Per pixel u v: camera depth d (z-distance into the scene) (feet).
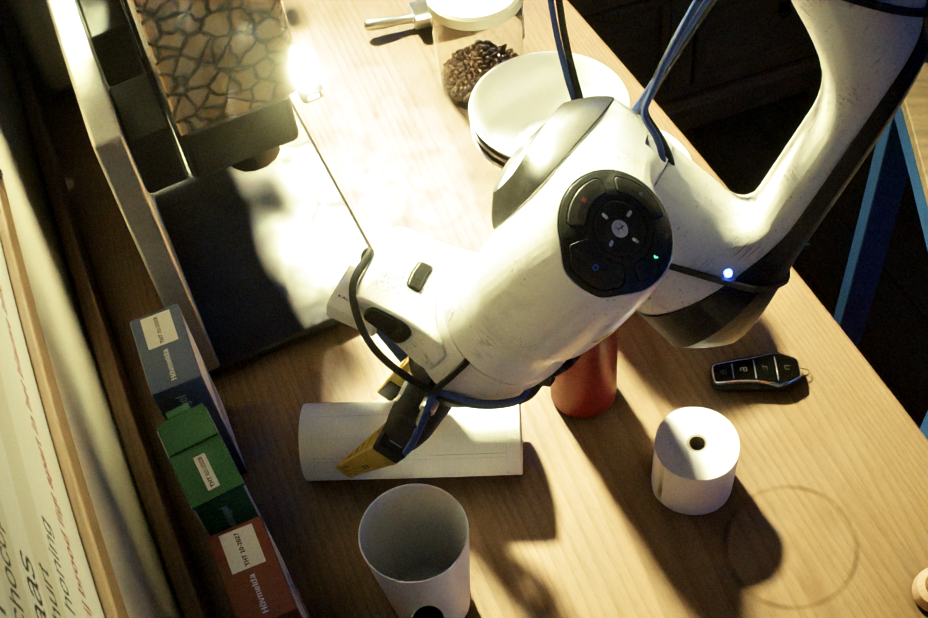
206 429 2.732
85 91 2.729
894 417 3.142
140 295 3.618
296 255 3.587
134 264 3.697
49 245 3.358
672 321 2.419
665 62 2.316
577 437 3.196
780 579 2.895
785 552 2.938
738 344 3.331
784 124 7.910
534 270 2.103
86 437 2.604
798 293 3.419
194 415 2.758
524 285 2.131
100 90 2.725
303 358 3.426
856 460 3.075
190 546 3.086
